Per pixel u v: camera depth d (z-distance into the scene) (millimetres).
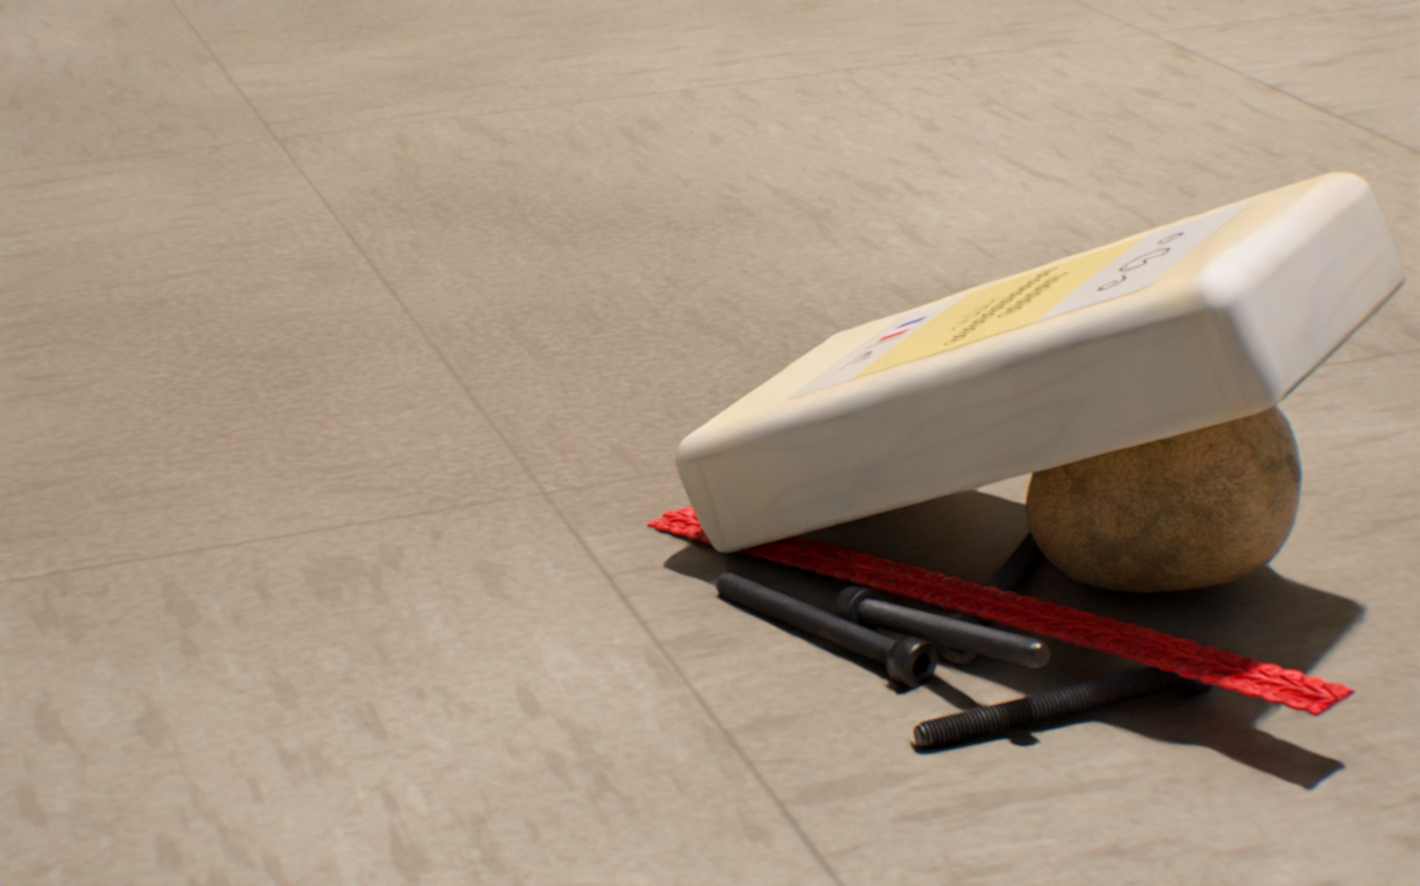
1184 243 470
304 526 546
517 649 490
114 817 438
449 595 513
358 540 538
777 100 847
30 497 565
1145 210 725
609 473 566
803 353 630
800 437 494
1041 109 825
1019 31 921
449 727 463
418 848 425
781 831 426
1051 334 454
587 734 458
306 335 655
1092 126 805
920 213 730
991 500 546
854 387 487
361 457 580
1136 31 915
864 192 750
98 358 645
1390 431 573
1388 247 472
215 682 482
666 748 453
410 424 597
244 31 963
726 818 430
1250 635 485
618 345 640
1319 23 917
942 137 800
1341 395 593
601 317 659
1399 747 444
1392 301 650
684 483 516
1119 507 478
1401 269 474
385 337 651
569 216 739
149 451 587
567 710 467
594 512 547
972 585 493
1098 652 480
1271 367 434
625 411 600
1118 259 485
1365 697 461
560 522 543
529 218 738
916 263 690
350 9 990
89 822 436
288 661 489
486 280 689
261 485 567
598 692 473
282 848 427
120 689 481
